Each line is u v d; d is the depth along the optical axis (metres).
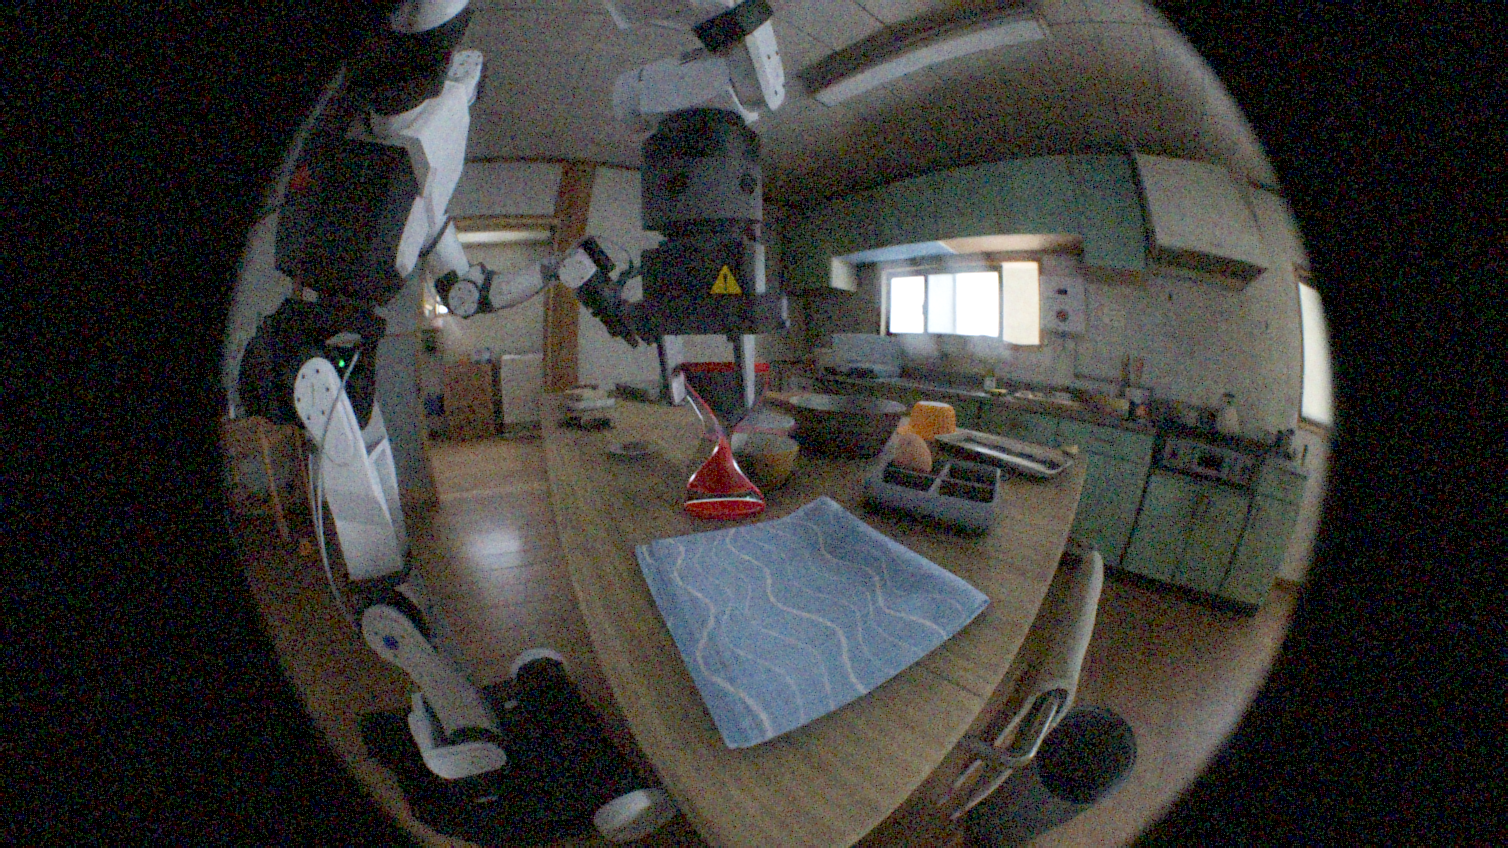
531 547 1.513
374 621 0.185
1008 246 1.817
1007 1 0.402
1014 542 0.250
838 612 0.181
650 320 0.242
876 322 2.947
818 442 0.515
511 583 1.190
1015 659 0.875
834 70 1.195
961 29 0.651
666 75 0.158
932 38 0.767
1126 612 0.865
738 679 0.128
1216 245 0.480
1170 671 0.418
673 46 0.977
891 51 0.941
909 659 0.139
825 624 0.171
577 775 0.365
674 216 0.193
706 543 0.250
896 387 2.211
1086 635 0.201
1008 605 0.173
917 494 0.298
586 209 2.118
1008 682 0.780
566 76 1.002
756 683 0.126
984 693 0.112
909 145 1.853
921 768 0.080
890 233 2.317
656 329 0.244
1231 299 0.622
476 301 0.519
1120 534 1.101
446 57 0.089
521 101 1.063
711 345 3.019
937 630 0.155
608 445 0.516
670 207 0.191
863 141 1.907
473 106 0.897
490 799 0.206
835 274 2.868
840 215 2.660
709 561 0.228
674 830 0.370
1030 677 0.268
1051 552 0.223
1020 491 0.362
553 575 1.333
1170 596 0.791
